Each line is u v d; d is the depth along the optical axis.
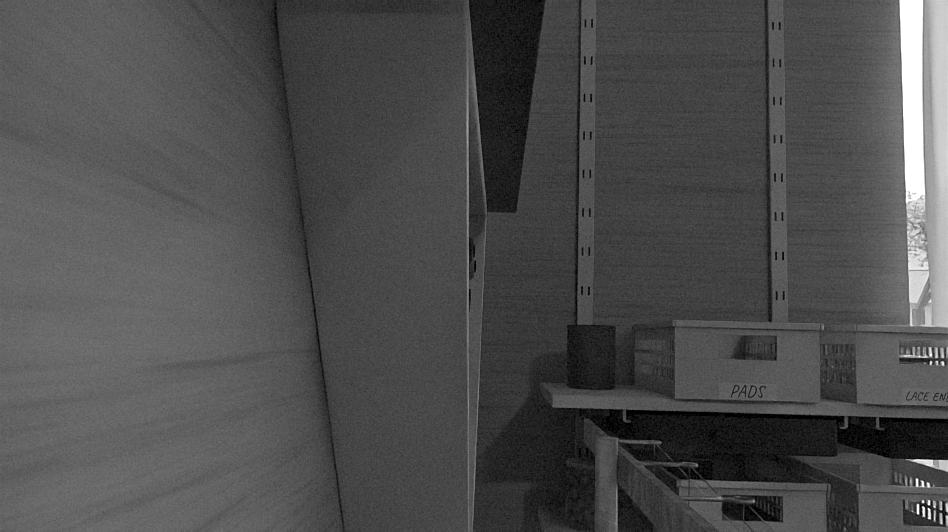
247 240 0.294
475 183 0.655
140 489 0.210
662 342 0.965
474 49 0.389
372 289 0.393
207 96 0.251
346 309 0.400
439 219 0.370
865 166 1.196
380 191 0.363
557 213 1.202
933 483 1.014
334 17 0.321
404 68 0.331
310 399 0.400
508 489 1.161
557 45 1.231
